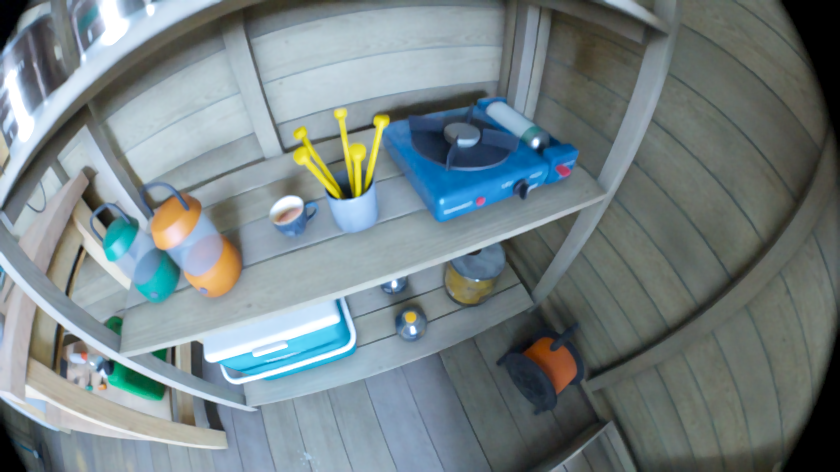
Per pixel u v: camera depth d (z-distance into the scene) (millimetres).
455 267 847
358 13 502
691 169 345
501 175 447
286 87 577
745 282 220
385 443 767
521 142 512
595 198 510
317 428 797
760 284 180
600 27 417
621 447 545
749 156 190
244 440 739
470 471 686
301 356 726
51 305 162
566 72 593
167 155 543
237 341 579
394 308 984
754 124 155
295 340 631
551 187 531
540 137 508
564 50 561
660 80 298
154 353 633
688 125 318
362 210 444
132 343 331
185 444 520
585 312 813
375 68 626
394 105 727
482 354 951
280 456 718
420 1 518
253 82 496
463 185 433
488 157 476
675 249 433
